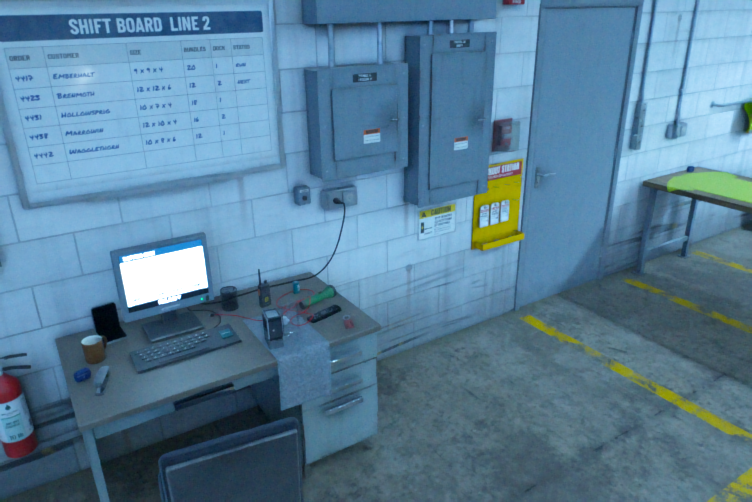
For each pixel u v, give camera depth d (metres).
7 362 2.571
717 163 5.293
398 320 3.768
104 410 2.165
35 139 2.346
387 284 3.620
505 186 3.896
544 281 4.476
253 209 2.974
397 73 3.003
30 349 2.606
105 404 2.197
